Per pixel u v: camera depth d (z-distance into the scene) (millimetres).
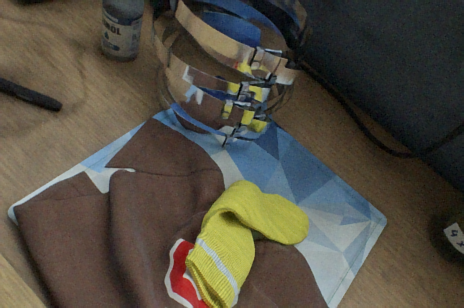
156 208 415
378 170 565
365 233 494
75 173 410
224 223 404
